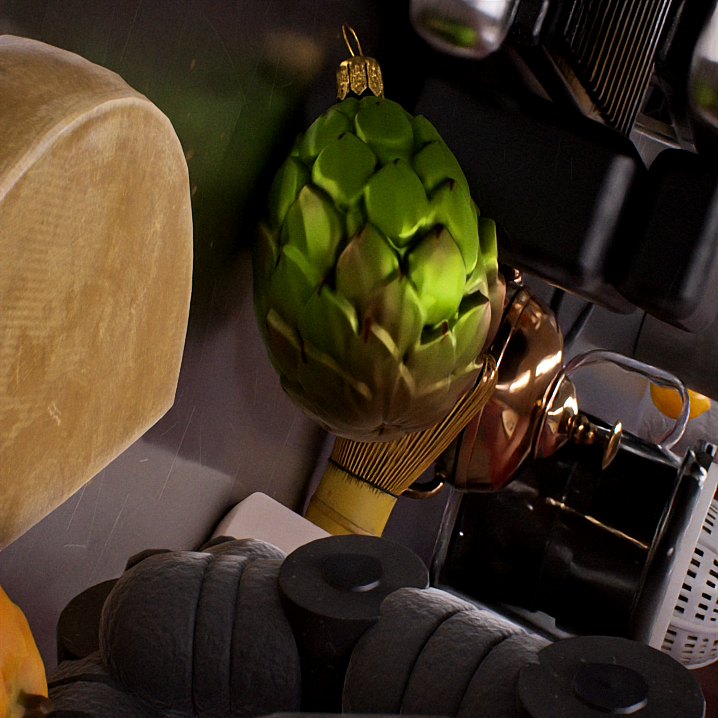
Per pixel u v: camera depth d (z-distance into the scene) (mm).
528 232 529
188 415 474
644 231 544
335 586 238
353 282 437
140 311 329
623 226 551
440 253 441
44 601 415
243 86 429
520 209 529
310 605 234
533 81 558
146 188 314
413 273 438
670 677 219
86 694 239
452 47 495
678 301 542
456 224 448
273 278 449
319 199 444
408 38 565
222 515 540
